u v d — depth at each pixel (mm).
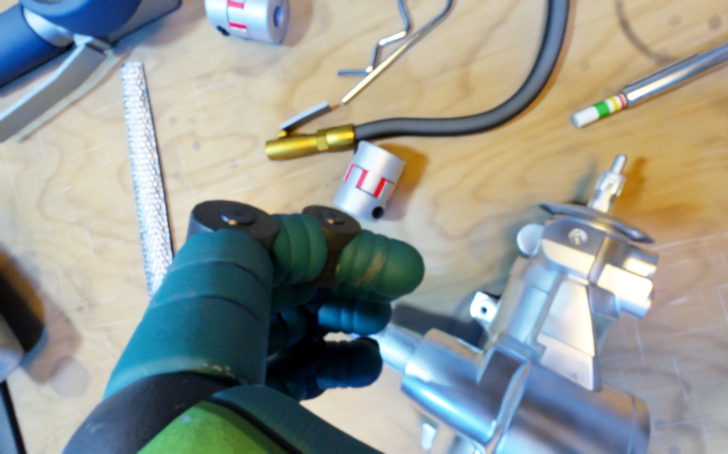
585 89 219
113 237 281
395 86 238
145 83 270
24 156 292
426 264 240
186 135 266
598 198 192
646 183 215
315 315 104
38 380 300
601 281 178
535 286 183
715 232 210
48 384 299
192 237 55
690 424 218
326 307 104
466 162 233
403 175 240
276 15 240
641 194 216
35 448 304
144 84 268
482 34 227
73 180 285
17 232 297
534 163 226
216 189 264
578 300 166
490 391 167
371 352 110
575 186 222
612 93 216
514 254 230
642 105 214
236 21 228
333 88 245
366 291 93
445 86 233
